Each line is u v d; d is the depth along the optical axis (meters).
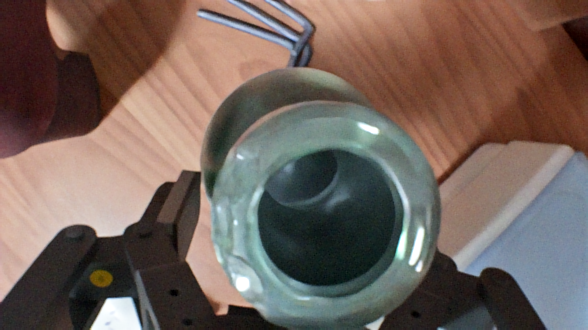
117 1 0.233
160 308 0.082
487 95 0.250
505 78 0.250
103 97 0.238
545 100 0.252
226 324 0.088
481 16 0.245
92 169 0.242
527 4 0.228
